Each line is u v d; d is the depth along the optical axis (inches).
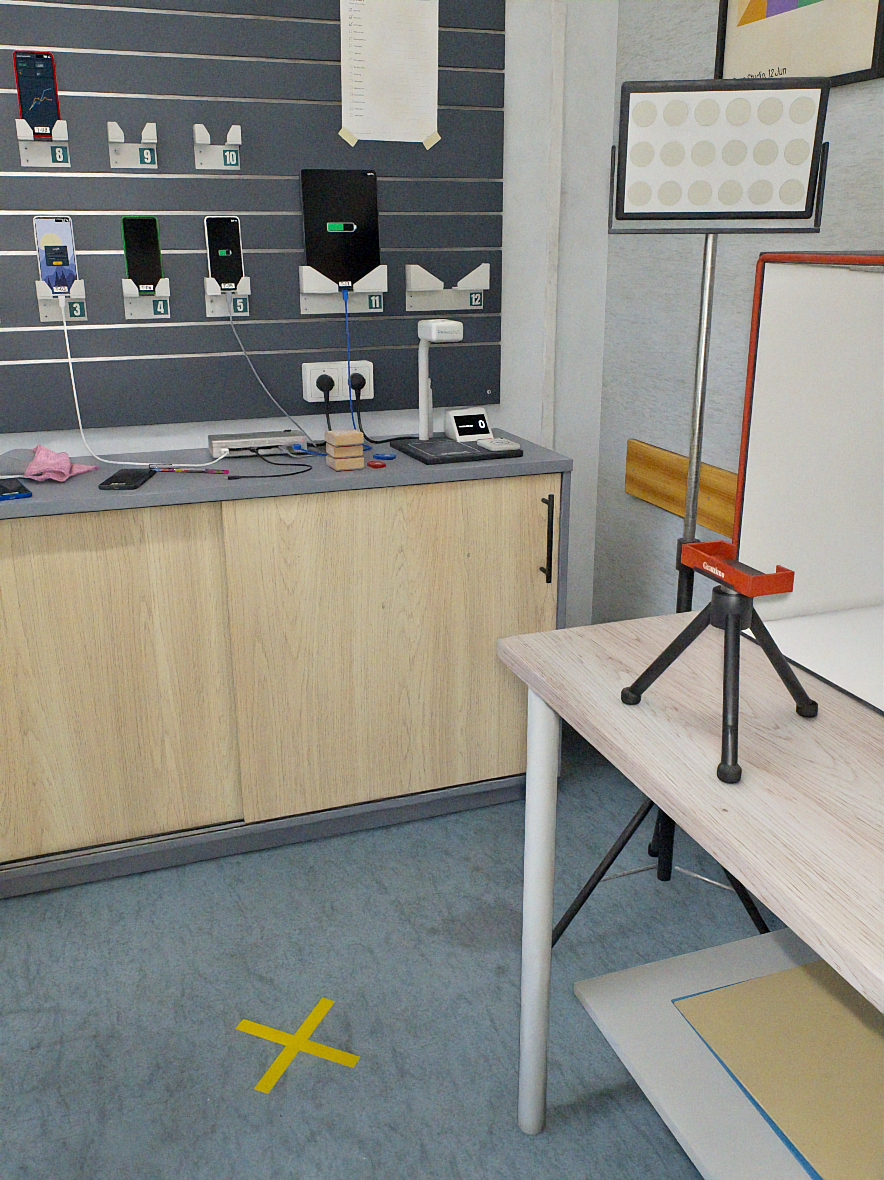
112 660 78.95
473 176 91.09
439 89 87.94
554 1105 62.05
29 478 79.63
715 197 61.44
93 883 83.65
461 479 82.70
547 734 51.87
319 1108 61.93
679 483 89.61
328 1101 62.43
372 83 85.94
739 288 80.05
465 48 87.65
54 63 78.08
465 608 86.79
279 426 92.76
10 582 74.74
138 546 77.03
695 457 66.20
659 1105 51.27
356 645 84.46
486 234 93.03
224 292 87.04
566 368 100.40
